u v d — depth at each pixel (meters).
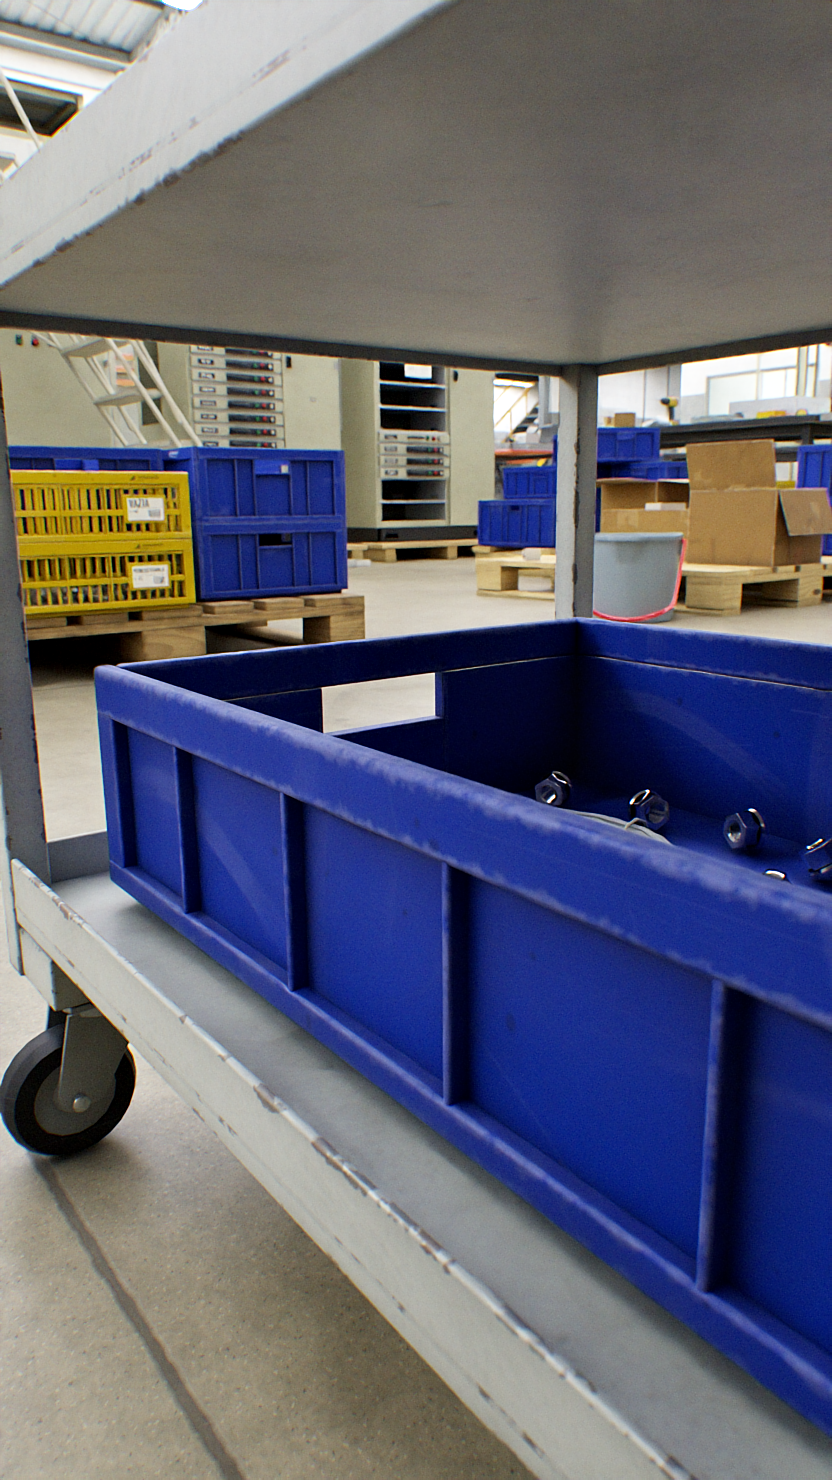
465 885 0.312
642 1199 0.270
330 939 0.387
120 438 5.355
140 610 2.199
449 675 0.668
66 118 5.403
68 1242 0.512
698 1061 0.247
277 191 0.330
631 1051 0.265
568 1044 0.285
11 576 0.531
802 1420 0.239
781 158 0.304
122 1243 0.510
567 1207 0.283
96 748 1.569
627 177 0.320
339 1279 0.485
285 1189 0.327
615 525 3.998
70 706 1.906
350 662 0.620
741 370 13.941
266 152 0.293
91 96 15.544
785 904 0.212
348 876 0.369
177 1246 0.508
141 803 0.528
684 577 3.948
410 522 6.885
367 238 0.389
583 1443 0.221
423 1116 0.337
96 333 0.552
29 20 14.526
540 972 0.290
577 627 0.733
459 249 0.407
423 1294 0.266
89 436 5.504
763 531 3.422
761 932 0.217
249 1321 0.461
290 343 0.621
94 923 0.531
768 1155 0.234
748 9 0.212
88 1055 0.566
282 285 0.469
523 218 0.364
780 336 0.629
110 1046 0.573
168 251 0.405
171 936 0.514
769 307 0.536
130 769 0.534
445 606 3.713
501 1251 0.294
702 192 0.336
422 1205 0.314
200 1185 0.554
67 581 2.086
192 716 0.441
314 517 2.491
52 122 5.493
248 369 5.982
